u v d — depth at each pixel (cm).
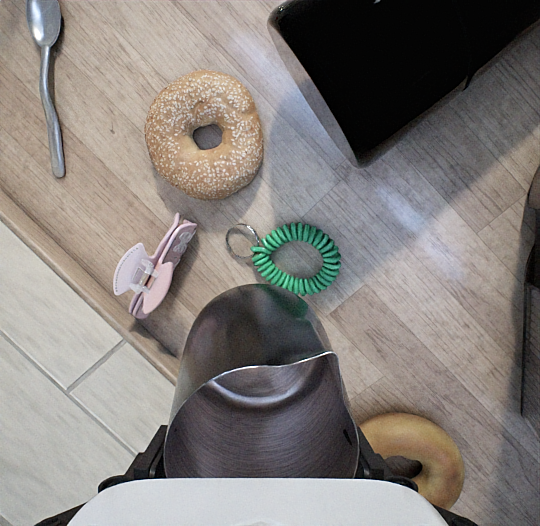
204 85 24.9
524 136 24.9
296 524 9.0
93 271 33.1
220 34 26.3
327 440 19.0
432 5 16.2
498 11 16.7
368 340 30.6
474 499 33.1
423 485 30.7
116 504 9.7
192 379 14.9
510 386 29.7
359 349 31.0
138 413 27.6
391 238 28.1
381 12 16.3
